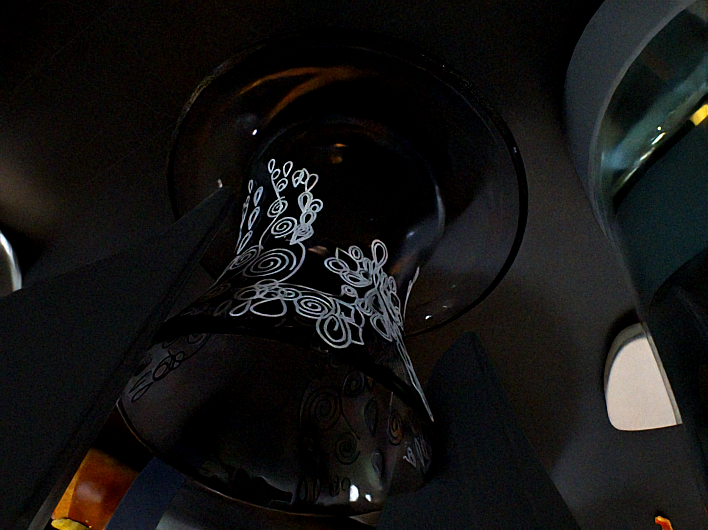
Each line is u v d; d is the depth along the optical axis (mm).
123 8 146
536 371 220
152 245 67
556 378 221
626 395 207
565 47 135
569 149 142
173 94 163
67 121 175
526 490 76
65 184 194
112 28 151
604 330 199
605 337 201
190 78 158
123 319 55
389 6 136
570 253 178
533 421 243
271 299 83
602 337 201
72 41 155
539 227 174
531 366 218
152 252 66
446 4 133
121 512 229
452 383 105
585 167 117
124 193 192
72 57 159
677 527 296
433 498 92
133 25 149
